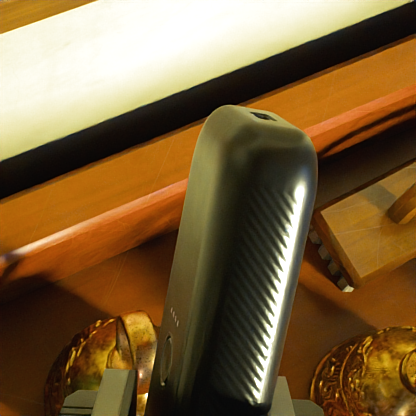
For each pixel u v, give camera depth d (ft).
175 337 0.698
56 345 1.835
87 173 1.702
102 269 1.894
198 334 0.660
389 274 1.988
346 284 1.937
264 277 0.648
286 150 0.639
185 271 0.697
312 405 0.736
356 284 1.866
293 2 1.710
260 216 0.639
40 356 1.824
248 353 0.657
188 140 1.753
